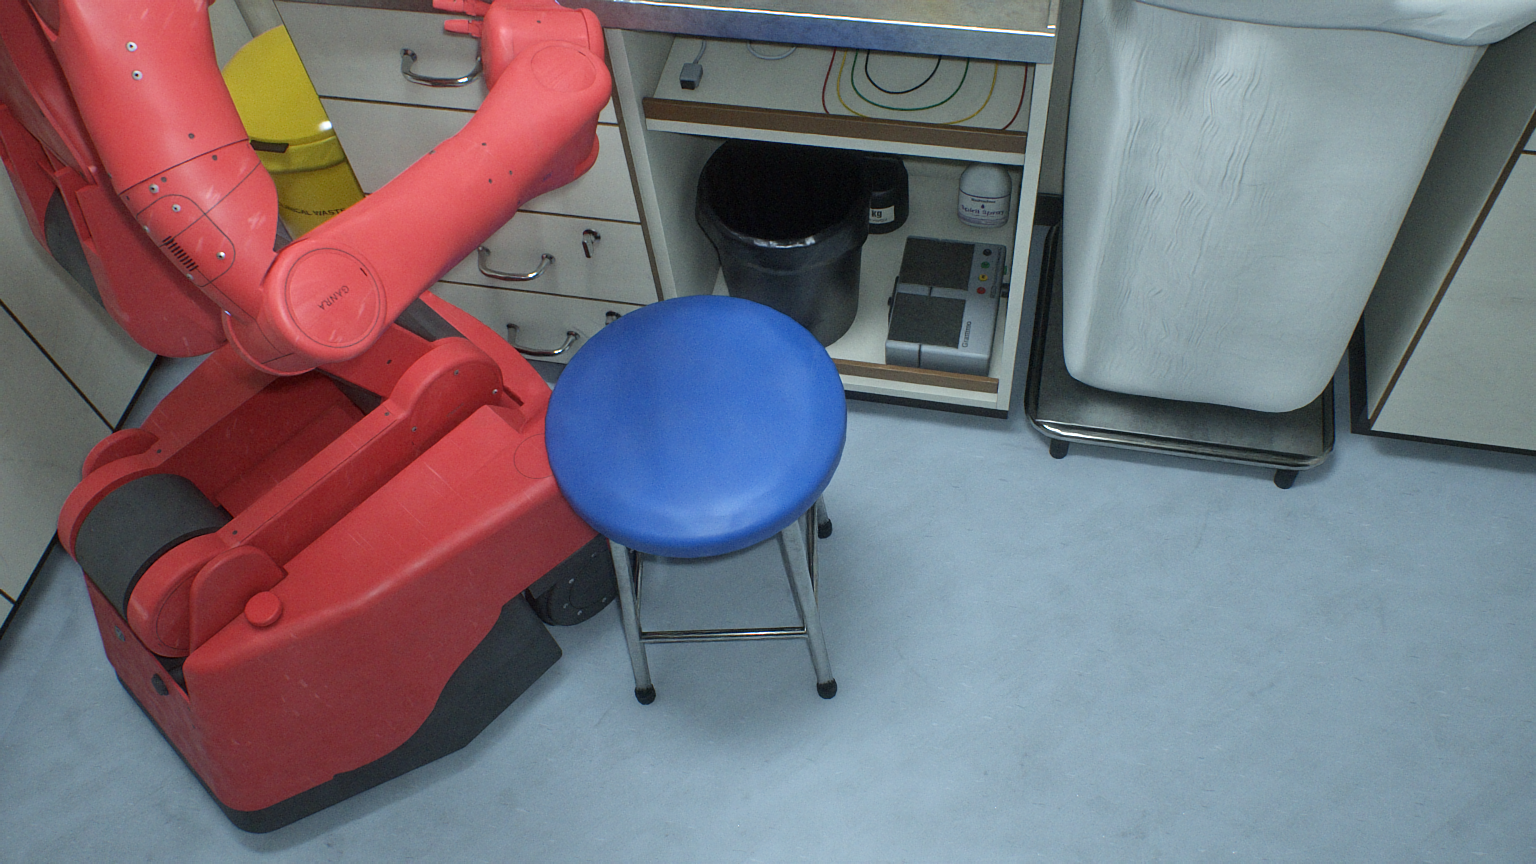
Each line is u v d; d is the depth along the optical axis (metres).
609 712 1.822
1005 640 1.837
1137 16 1.380
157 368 2.222
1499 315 1.644
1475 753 1.703
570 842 1.726
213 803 1.791
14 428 1.844
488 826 1.745
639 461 1.424
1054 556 1.904
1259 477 1.951
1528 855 1.629
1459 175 1.628
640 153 1.657
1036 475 1.981
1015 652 1.826
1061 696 1.786
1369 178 1.472
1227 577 1.865
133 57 0.849
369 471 1.586
